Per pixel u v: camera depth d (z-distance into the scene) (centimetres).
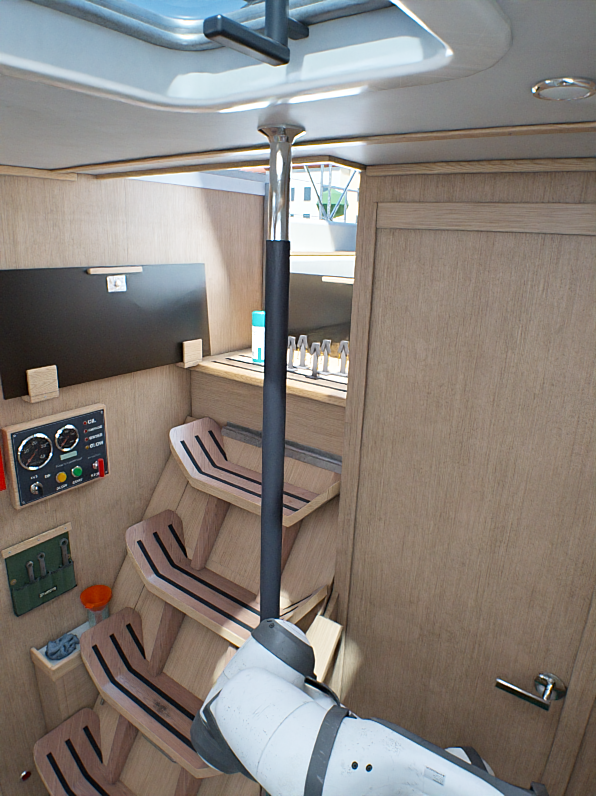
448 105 59.2
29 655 154.0
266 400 86.7
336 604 140.7
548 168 89.2
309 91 51.9
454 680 124.3
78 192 139.3
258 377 165.5
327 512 148.6
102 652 152.4
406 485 121.3
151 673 152.9
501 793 51.9
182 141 88.9
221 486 154.6
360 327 119.7
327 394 150.8
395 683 135.5
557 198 90.5
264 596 97.3
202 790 134.9
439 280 106.6
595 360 92.5
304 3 48.1
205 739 68.5
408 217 106.7
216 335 193.1
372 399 121.9
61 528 153.8
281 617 133.6
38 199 131.0
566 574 103.2
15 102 62.7
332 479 151.8
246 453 169.8
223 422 181.3
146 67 54.9
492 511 110.0
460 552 116.5
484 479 109.7
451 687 125.3
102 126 77.2
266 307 82.8
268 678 64.9
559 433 98.8
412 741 58.1
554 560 104.2
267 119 70.5
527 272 96.3
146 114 69.1
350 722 59.7
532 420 101.3
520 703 115.0
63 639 156.4
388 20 44.5
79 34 48.4
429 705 130.4
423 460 117.3
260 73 53.4
